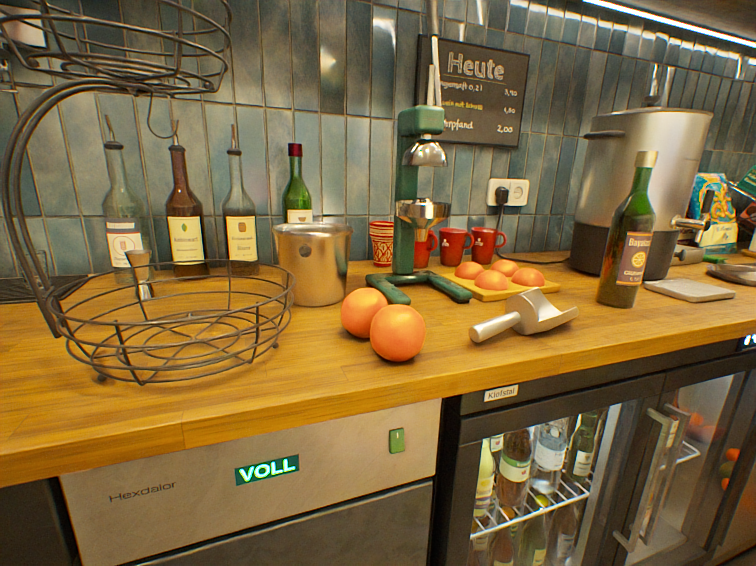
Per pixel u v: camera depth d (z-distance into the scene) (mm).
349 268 992
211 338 406
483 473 762
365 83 955
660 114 830
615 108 1266
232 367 454
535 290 666
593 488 852
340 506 520
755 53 1435
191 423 377
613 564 848
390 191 1064
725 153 1536
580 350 565
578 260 1024
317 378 460
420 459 551
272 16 843
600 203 941
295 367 484
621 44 1202
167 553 448
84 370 458
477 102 1065
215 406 399
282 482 475
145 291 708
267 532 484
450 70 1011
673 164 853
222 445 431
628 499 787
